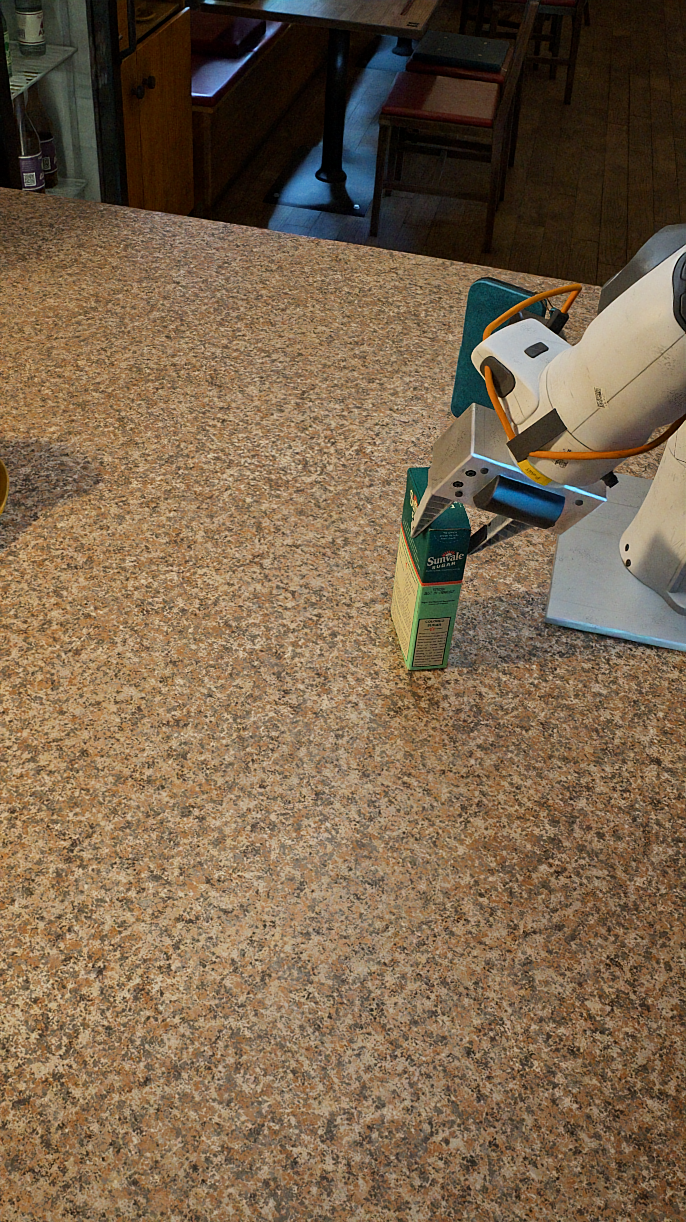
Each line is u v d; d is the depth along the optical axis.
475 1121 0.736
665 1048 0.783
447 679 1.040
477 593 1.133
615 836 0.919
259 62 3.975
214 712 0.990
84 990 0.786
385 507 1.229
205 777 0.936
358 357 1.466
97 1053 0.753
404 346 1.496
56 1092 0.731
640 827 0.927
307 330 1.510
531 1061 0.770
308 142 4.420
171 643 1.050
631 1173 0.717
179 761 0.946
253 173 4.124
